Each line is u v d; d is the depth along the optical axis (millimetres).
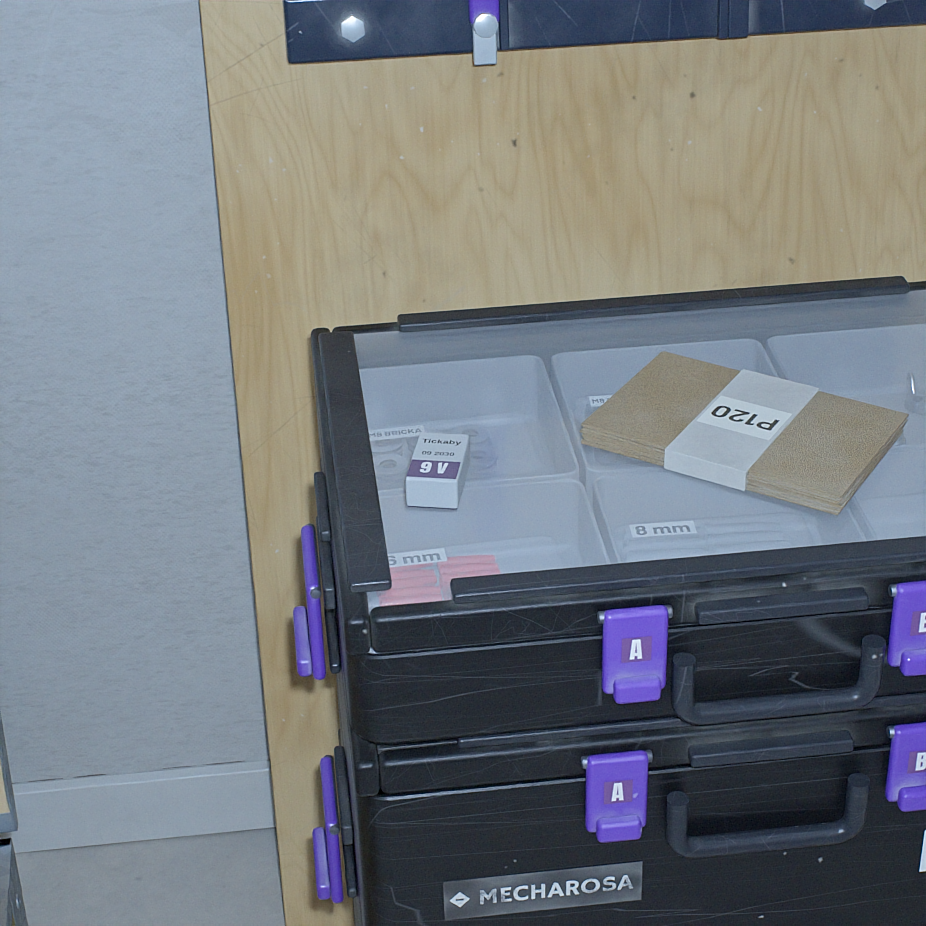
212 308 1311
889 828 964
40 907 1475
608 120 1220
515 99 1207
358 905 1103
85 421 1344
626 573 873
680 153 1234
